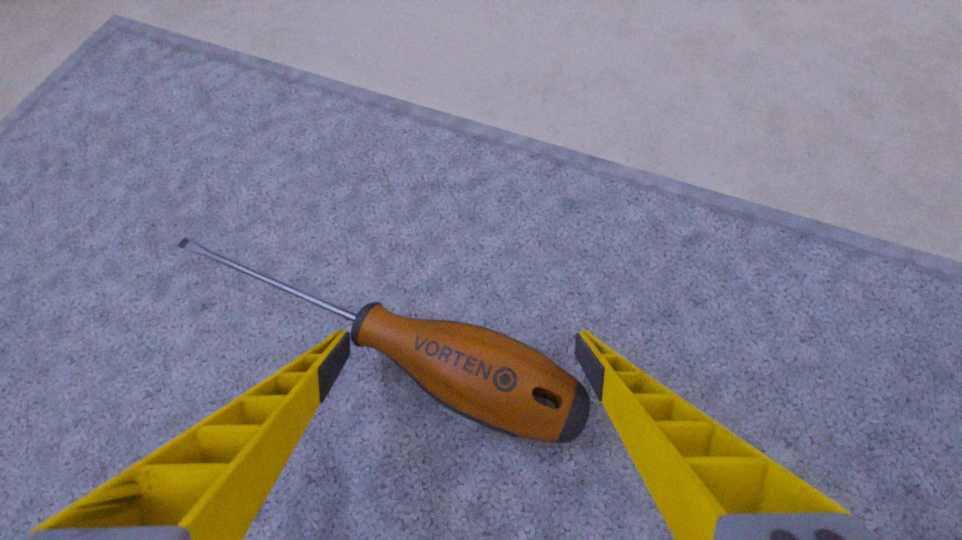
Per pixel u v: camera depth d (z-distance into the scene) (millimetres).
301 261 200
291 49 262
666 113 229
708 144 220
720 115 227
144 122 238
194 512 73
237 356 184
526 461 162
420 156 221
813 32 247
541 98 238
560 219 202
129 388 180
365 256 200
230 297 195
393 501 159
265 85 245
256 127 233
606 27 257
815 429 162
